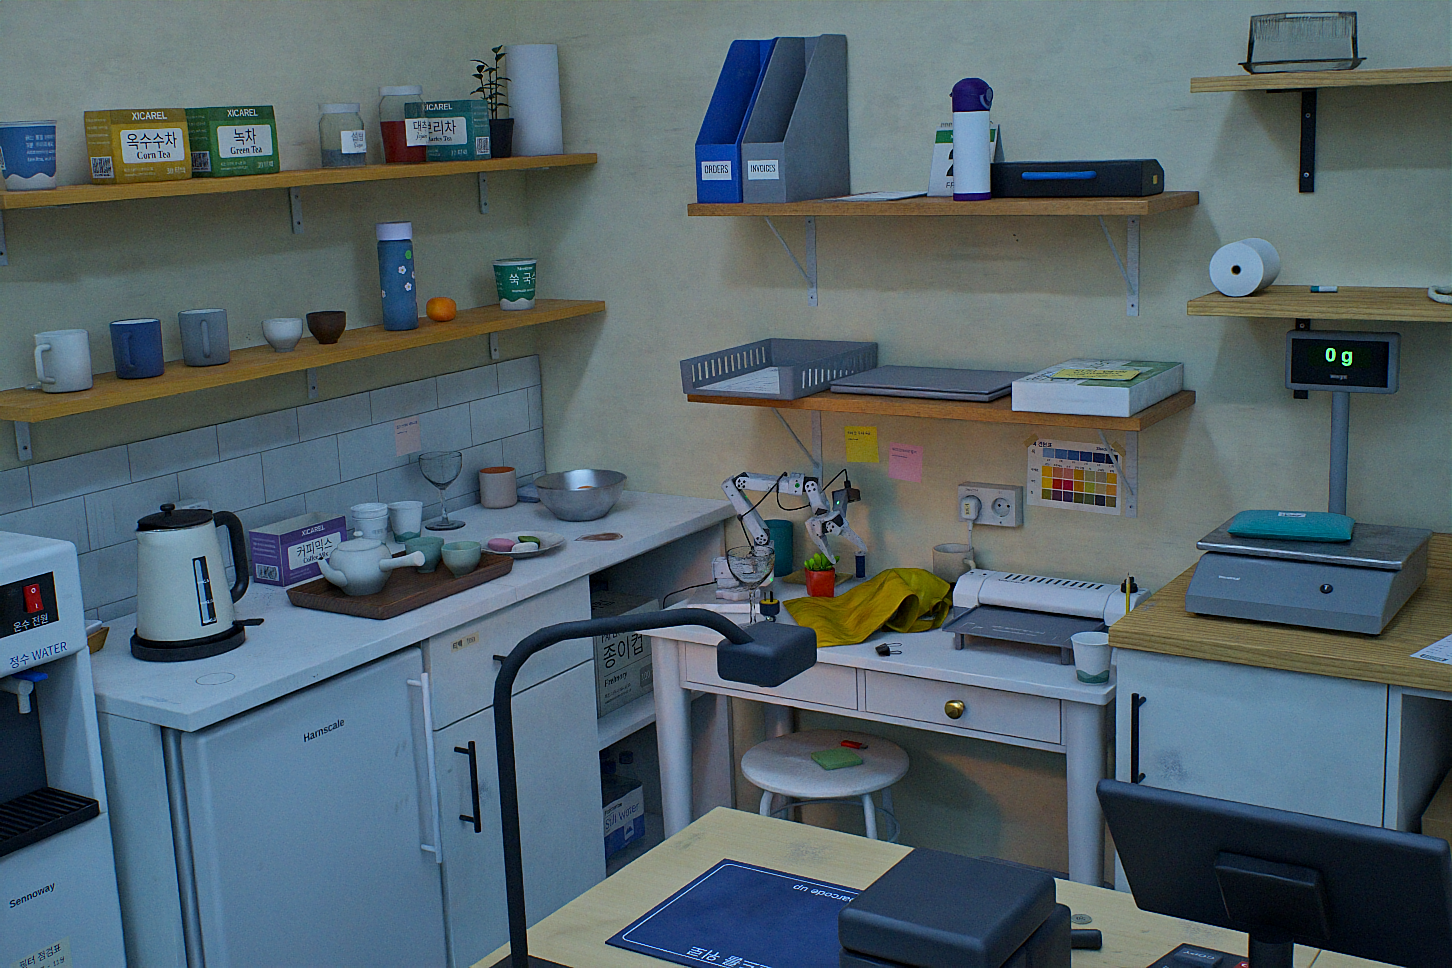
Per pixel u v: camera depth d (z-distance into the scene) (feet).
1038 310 10.869
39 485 9.514
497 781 10.429
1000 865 5.057
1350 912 4.425
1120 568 10.910
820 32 11.307
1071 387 9.773
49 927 8.419
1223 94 9.999
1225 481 10.437
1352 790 8.507
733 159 10.855
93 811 8.528
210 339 9.877
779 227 11.759
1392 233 9.651
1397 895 4.276
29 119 9.328
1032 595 10.381
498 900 10.525
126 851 8.814
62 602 8.337
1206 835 4.449
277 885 8.984
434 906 10.038
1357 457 9.991
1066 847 11.502
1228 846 4.443
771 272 11.862
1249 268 9.447
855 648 10.301
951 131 10.667
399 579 10.555
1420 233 9.572
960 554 11.175
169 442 10.235
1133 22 10.197
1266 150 9.930
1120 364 10.431
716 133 11.170
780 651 5.305
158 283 10.124
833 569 11.403
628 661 12.135
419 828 9.876
